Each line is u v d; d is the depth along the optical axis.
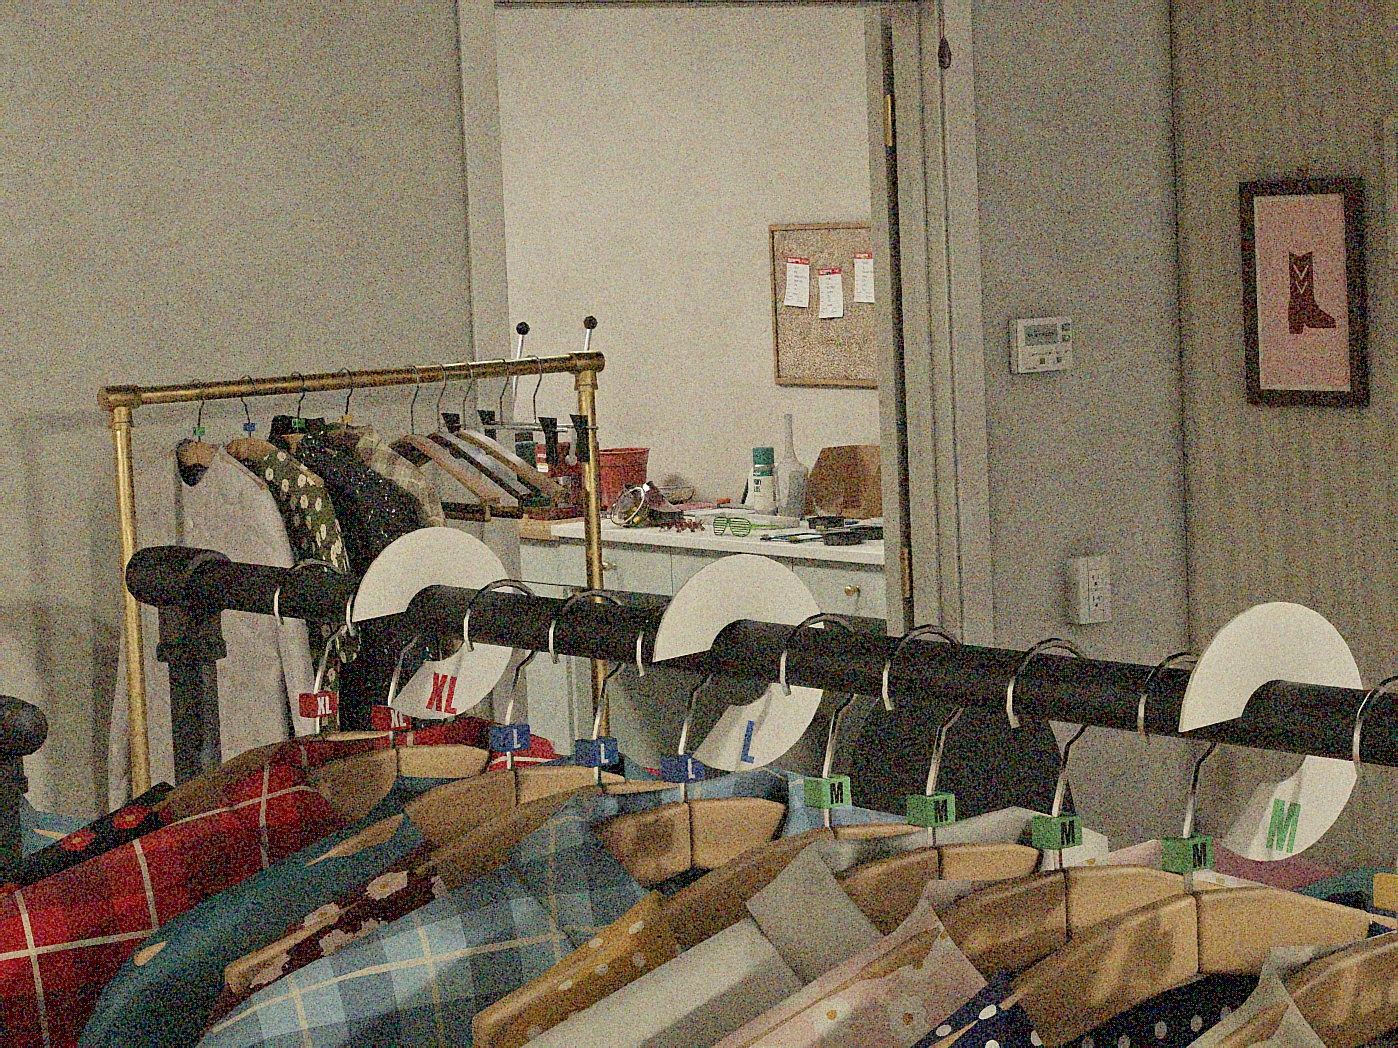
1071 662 1.343
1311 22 6.317
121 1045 1.540
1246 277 6.467
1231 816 6.653
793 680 1.474
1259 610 1.257
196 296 5.420
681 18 9.960
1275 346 6.441
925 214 6.329
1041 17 6.411
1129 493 6.595
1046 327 6.410
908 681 1.410
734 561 1.507
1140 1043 1.322
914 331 6.386
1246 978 1.354
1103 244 6.527
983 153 6.344
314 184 5.534
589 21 10.314
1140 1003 1.292
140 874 1.663
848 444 9.535
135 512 5.147
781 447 9.769
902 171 6.373
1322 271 6.331
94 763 5.355
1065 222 6.469
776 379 9.732
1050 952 1.360
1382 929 1.366
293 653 4.808
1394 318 6.222
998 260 6.377
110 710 5.367
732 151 9.827
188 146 5.400
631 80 10.175
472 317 5.714
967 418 6.336
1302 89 6.348
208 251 5.429
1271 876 6.194
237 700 4.942
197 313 5.423
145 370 5.375
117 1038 1.540
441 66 5.661
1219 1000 1.346
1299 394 6.390
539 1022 1.380
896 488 6.466
